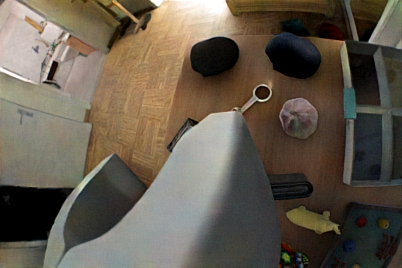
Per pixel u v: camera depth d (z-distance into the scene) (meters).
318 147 0.243
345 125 0.237
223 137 0.059
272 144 0.263
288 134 0.237
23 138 0.788
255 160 0.071
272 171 0.255
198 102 0.313
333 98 0.250
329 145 0.239
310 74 0.241
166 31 1.648
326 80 0.258
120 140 1.526
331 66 0.260
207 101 0.308
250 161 0.059
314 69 0.233
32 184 0.867
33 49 1.648
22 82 0.770
